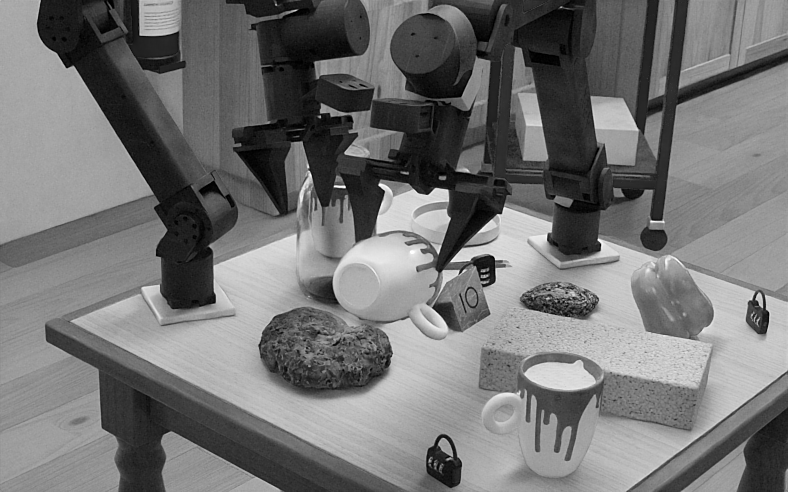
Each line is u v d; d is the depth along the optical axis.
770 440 1.744
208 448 1.598
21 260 3.602
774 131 4.856
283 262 1.809
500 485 1.355
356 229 1.348
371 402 1.491
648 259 1.870
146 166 1.604
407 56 1.291
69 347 1.608
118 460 1.694
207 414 1.473
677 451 1.425
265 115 3.823
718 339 1.661
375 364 1.517
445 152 1.330
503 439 1.433
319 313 1.563
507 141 3.702
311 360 1.486
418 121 1.264
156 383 1.517
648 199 4.193
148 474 1.693
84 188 3.849
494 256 1.856
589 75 4.950
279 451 1.413
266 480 1.545
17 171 3.656
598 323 1.571
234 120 3.909
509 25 1.376
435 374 1.553
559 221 1.842
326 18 1.454
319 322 1.541
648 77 4.031
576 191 1.794
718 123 4.906
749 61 5.347
